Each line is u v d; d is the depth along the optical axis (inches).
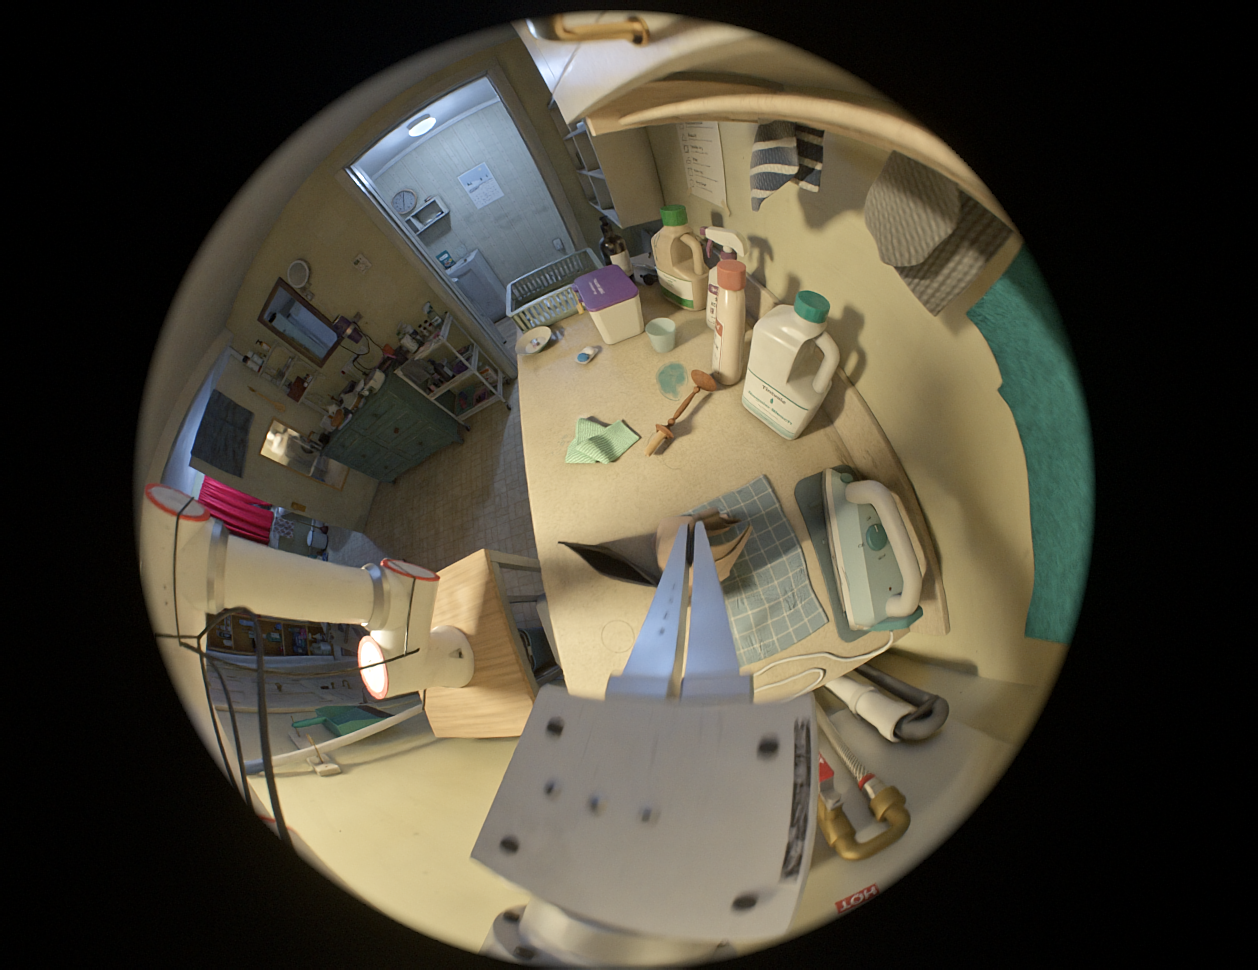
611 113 4.30
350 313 39.88
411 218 48.72
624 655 16.23
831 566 14.15
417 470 82.31
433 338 50.00
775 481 17.07
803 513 15.74
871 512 11.82
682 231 16.76
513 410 76.41
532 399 25.37
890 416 11.12
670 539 10.65
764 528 16.36
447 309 52.93
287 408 46.15
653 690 3.52
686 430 20.02
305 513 58.67
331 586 9.37
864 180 3.51
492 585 20.76
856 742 6.87
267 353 30.29
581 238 46.29
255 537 53.90
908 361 8.14
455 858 3.65
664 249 18.87
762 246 14.98
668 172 18.36
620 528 19.06
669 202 23.55
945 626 7.23
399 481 84.24
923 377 7.52
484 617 20.05
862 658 11.17
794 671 12.89
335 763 7.80
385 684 11.39
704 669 3.61
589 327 26.85
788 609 14.32
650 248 37.80
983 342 3.02
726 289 13.09
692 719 2.42
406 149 23.88
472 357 60.82
